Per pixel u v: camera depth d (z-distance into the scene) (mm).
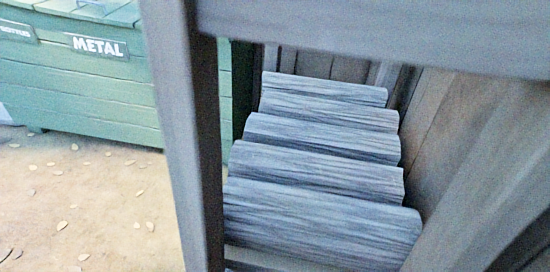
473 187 390
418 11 266
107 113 1635
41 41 1441
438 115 750
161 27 281
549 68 279
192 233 464
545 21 259
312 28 287
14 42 1468
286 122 778
